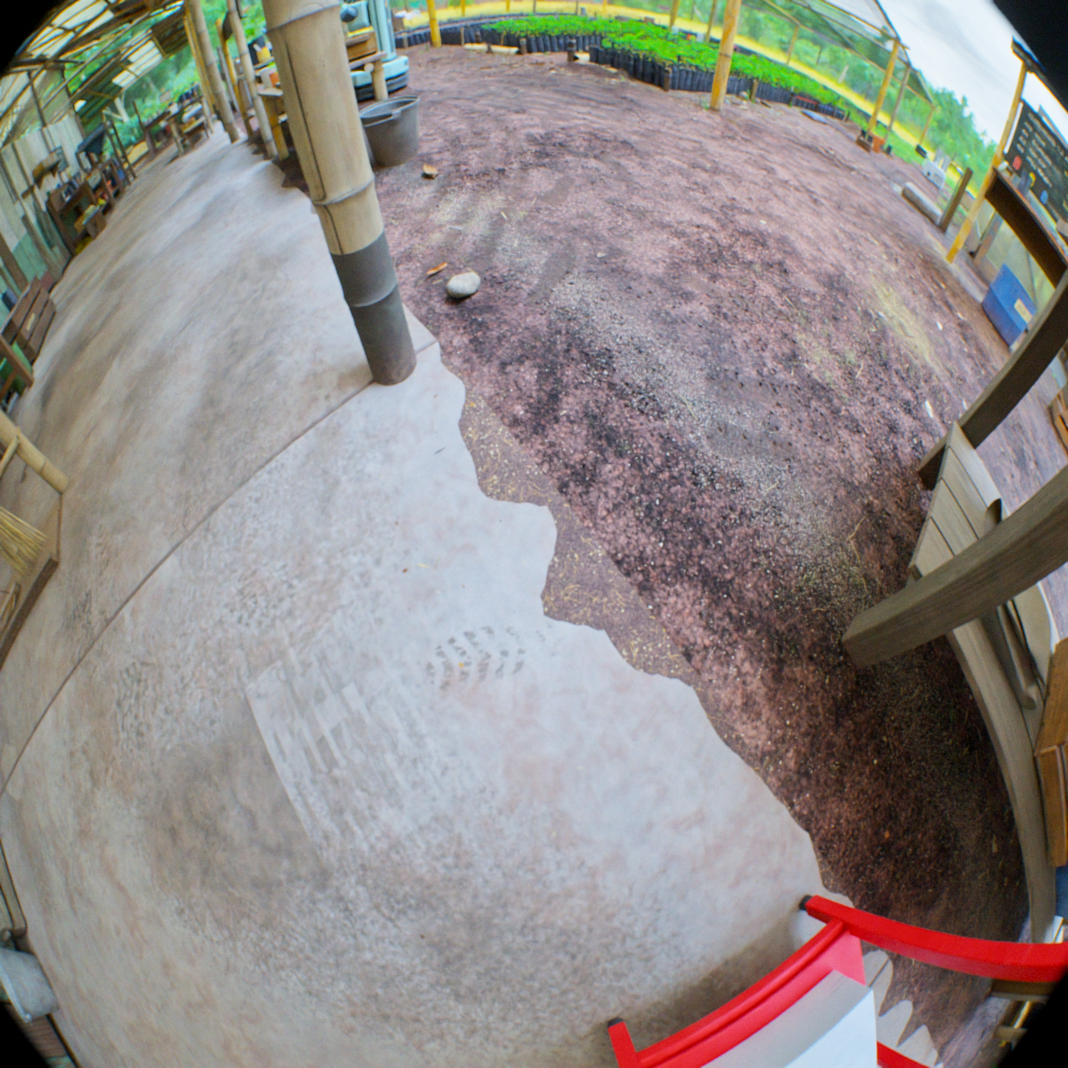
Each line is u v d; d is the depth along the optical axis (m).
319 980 0.427
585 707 0.614
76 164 1.982
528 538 0.718
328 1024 0.389
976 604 0.323
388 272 0.651
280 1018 0.377
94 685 0.590
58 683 0.577
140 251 1.489
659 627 0.661
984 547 0.310
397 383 0.853
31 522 0.773
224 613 0.668
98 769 0.516
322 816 0.544
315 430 0.817
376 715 0.610
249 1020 0.359
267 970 0.419
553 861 0.527
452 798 0.564
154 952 0.371
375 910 0.490
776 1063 0.201
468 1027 0.411
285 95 0.325
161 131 3.990
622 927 0.480
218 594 0.682
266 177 1.535
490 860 0.528
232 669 0.629
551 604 0.680
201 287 1.125
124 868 0.439
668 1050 0.297
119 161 2.692
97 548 0.725
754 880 0.490
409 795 0.565
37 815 0.407
